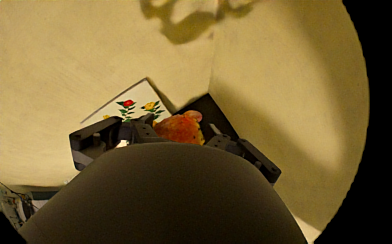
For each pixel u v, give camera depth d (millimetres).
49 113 176
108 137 88
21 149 165
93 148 65
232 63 249
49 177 448
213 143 77
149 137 67
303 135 119
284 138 176
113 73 206
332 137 53
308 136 107
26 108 125
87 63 160
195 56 281
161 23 170
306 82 91
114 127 96
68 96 182
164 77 292
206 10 179
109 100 257
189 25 196
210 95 514
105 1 102
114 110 277
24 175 256
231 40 205
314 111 88
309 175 100
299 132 129
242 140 98
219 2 161
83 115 246
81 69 161
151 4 136
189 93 436
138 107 311
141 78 256
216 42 257
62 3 71
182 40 221
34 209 243
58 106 181
